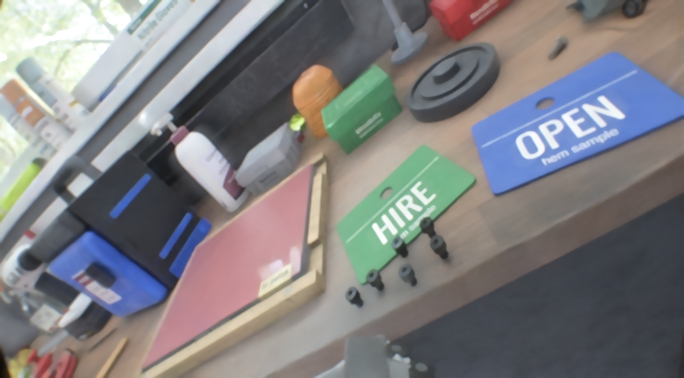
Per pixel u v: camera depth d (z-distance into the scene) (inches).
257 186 25.16
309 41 25.33
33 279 26.13
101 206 21.07
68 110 33.83
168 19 28.14
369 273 11.09
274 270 14.72
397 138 17.68
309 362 11.54
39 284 26.37
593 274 10.92
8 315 46.56
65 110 33.70
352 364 3.63
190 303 18.04
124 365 20.32
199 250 23.07
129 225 22.23
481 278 9.75
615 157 8.99
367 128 19.60
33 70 31.87
